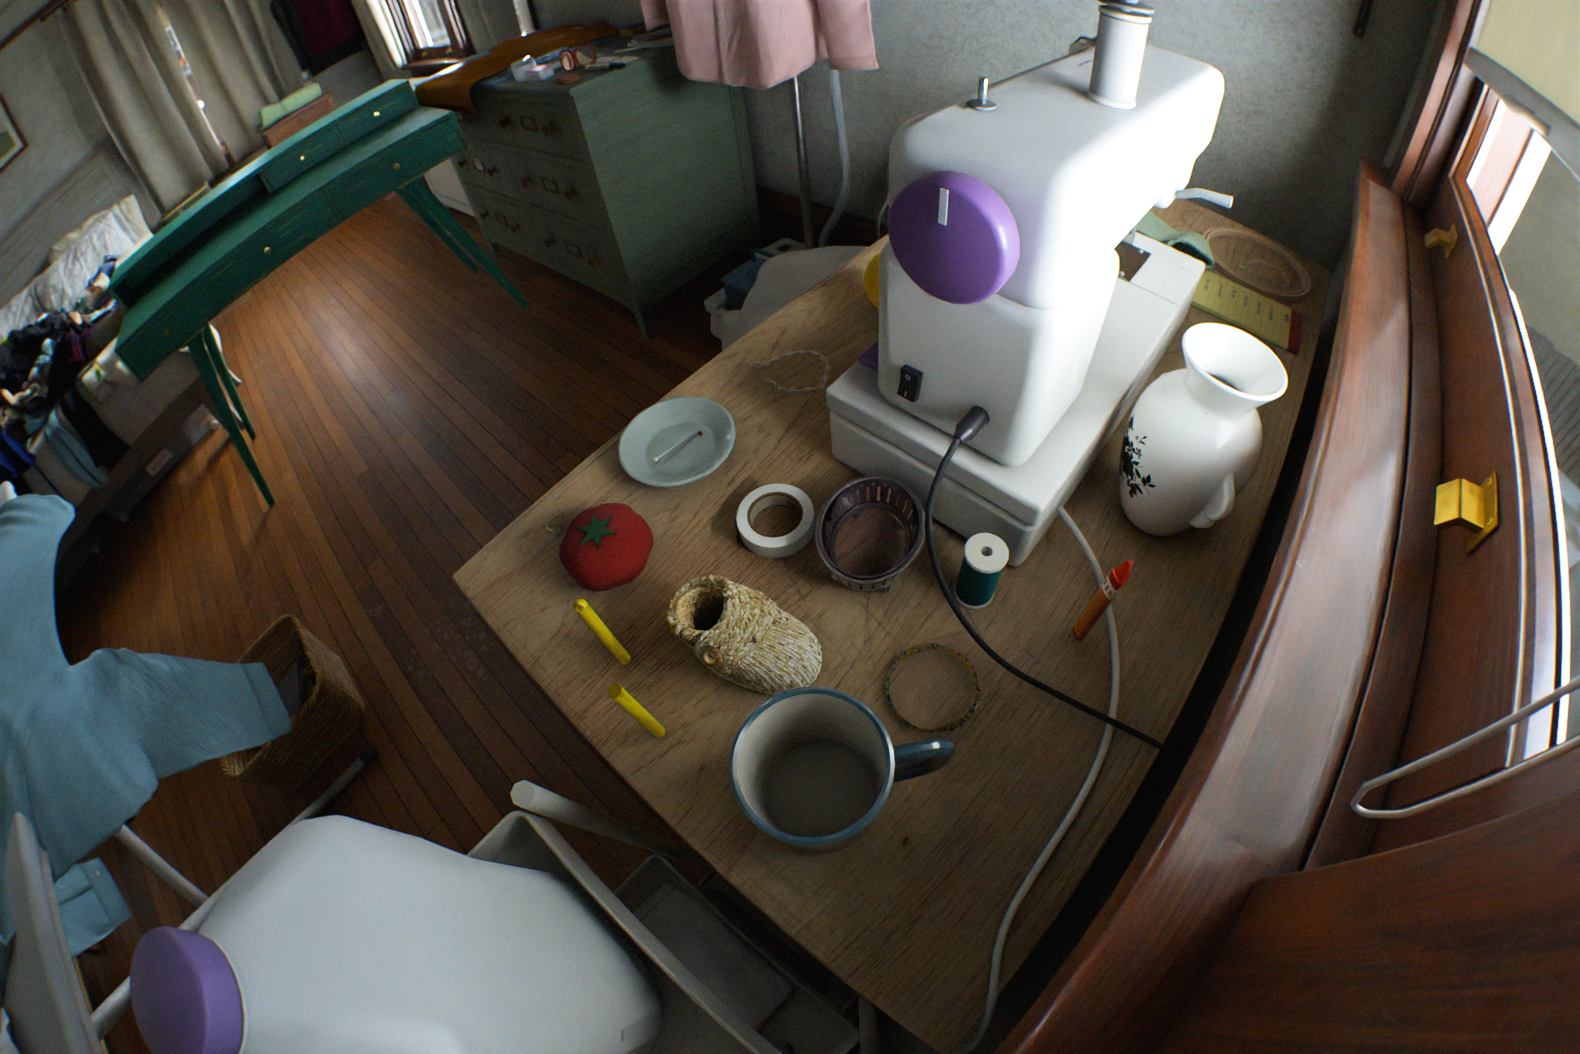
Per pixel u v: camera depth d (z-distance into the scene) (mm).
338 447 1741
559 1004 204
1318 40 590
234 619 1402
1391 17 465
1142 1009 156
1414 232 417
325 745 1141
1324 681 209
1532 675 124
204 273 1101
